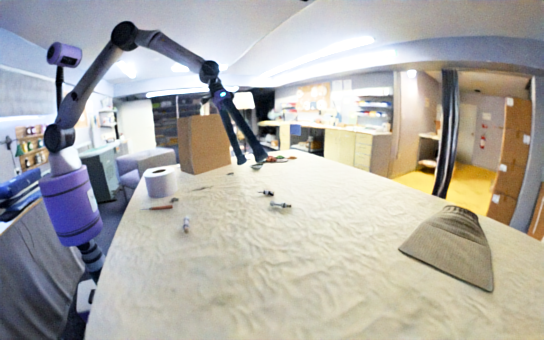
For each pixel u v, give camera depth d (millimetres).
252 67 4342
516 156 1082
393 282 333
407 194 757
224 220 639
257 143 692
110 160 2772
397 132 3013
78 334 580
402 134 3114
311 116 4941
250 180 1017
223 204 754
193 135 1060
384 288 323
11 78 569
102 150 2270
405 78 2819
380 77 2885
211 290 356
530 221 845
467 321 169
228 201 780
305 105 4874
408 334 206
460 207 508
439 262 343
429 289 283
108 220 2047
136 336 218
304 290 354
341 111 3845
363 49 2630
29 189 730
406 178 3300
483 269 258
